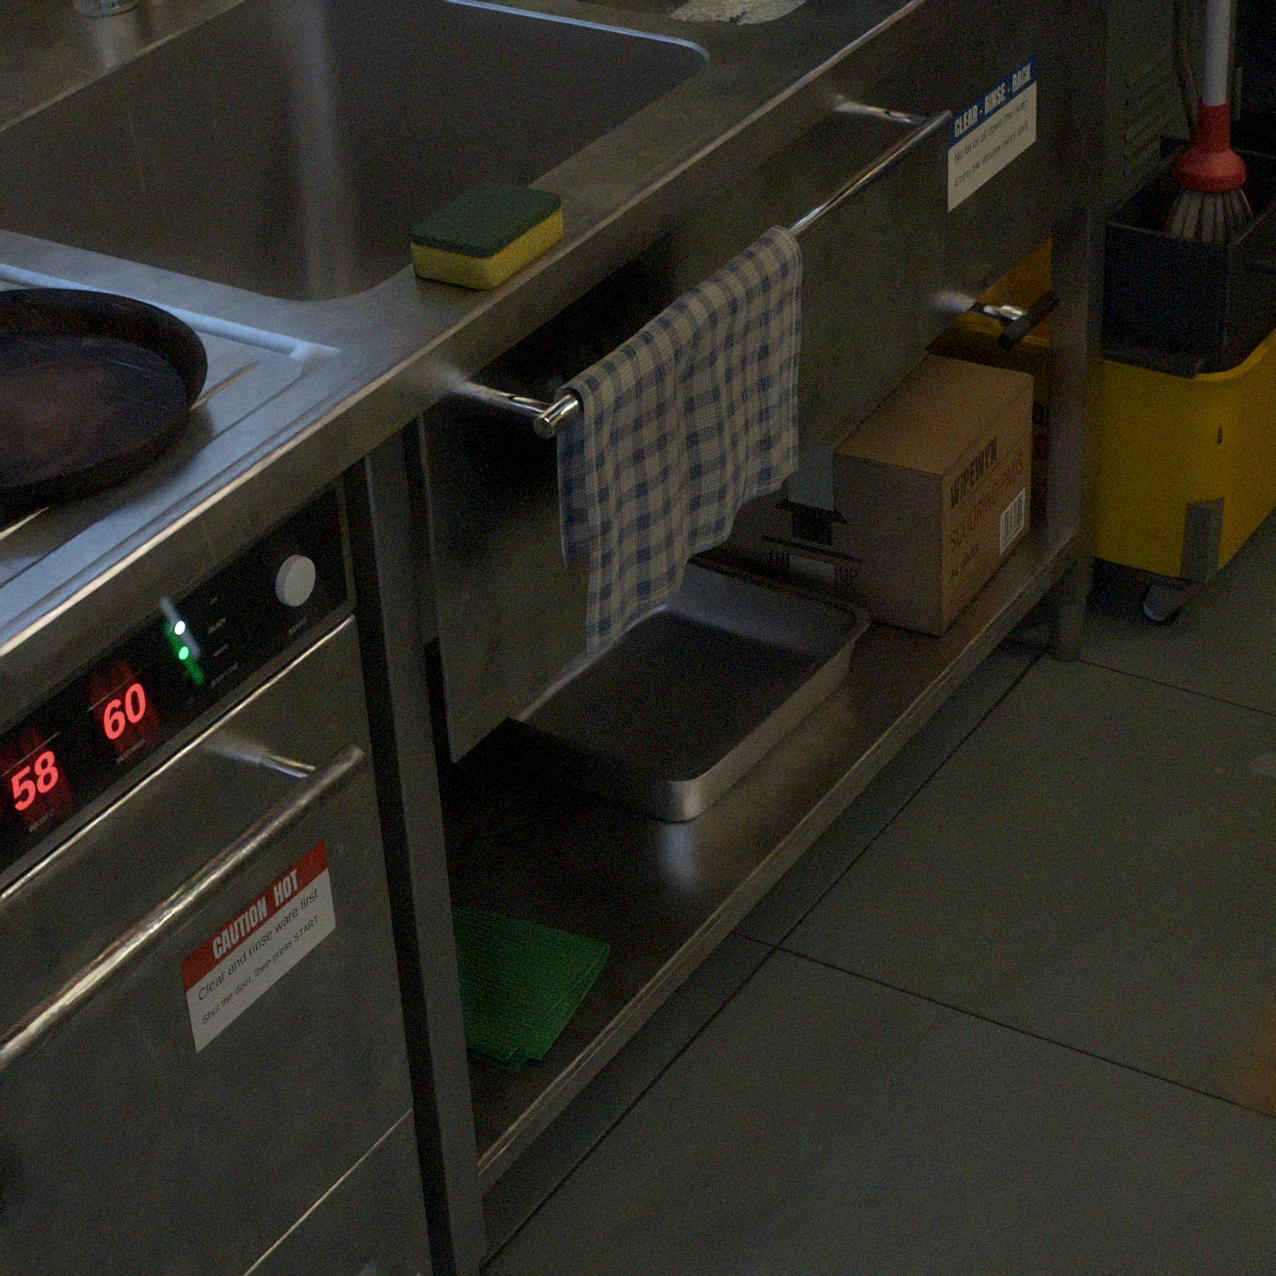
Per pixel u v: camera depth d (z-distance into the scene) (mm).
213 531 1772
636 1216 2480
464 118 2492
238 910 1939
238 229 2530
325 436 1845
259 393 1888
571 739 2656
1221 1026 2645
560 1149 2552
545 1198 2505
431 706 2825
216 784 1883
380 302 1974
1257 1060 2605
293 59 2531
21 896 1743
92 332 1960
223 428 1851
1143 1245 2421
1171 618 3179
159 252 2450
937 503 2806
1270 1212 2444
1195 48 3535
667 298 2175
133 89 2378
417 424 2085
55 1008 1708
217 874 1811
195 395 1829
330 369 1897
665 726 2779
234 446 1818
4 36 2422
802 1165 2522
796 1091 2601
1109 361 3011
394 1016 2141
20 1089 1788
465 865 2614
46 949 1776
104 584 1697
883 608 2900
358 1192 2168
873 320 2477
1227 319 2950
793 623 2856
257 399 1881
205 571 1775
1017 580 2965
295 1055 2041
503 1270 2434
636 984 2467
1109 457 3085
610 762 2625
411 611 2016
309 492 1845
